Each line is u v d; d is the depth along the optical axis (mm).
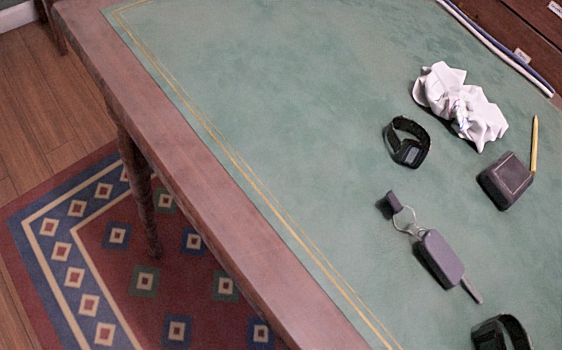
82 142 1235
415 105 520
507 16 1433
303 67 502
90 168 1185
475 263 393
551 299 391
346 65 530
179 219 1168
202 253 1127
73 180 1146
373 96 506
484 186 455
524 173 461
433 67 557
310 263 347
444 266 357
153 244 999
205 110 418
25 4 1437
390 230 389
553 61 1370
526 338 333
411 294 354
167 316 1001
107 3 487
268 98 453
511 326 348
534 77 680
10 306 904
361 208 396
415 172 446
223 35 501
